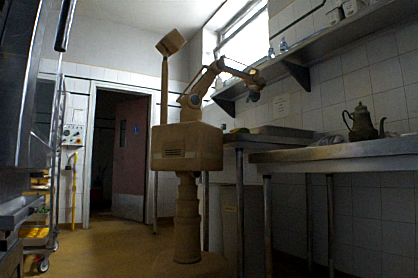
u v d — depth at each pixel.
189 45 4.354
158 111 3.909
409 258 1.203
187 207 1.422
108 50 3.635
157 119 3.885
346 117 1.646
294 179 2.027
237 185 1.485
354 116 1.138
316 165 1.072
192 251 1.386
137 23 3.785
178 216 1.436
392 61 1.374
